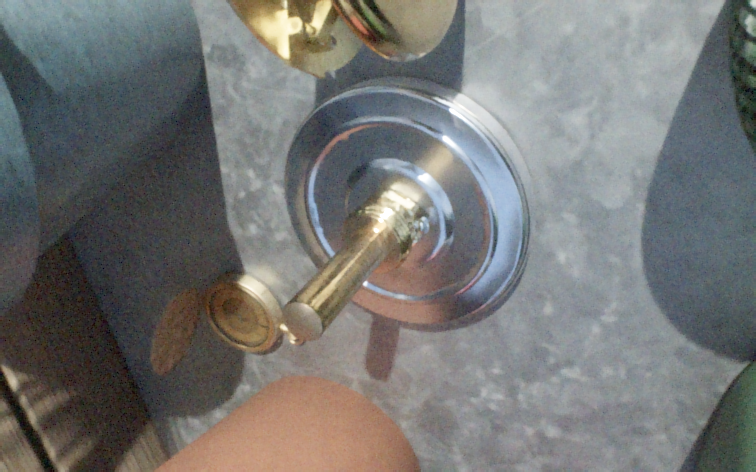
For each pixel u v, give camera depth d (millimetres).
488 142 182
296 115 218
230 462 220
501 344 227
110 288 298
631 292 199
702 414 208
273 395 261
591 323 209
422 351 242
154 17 196
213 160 241
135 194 265
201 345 291
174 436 330
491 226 193
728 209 177
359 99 192
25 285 164
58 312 294
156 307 291
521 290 214
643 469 226
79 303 303
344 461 233
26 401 279
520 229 190
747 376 188
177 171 250
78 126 165
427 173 194
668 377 207
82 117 166
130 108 186
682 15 161
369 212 187
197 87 224
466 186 191
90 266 297
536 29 176
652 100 173
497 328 224
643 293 198
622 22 167
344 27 163
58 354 293
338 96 196
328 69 155
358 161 202
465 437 253
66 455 294
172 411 322
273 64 213
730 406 190
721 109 167
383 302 223
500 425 243
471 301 208
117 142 184
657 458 222
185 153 245
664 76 169
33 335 283
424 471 270
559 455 238
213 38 218
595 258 199
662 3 162
